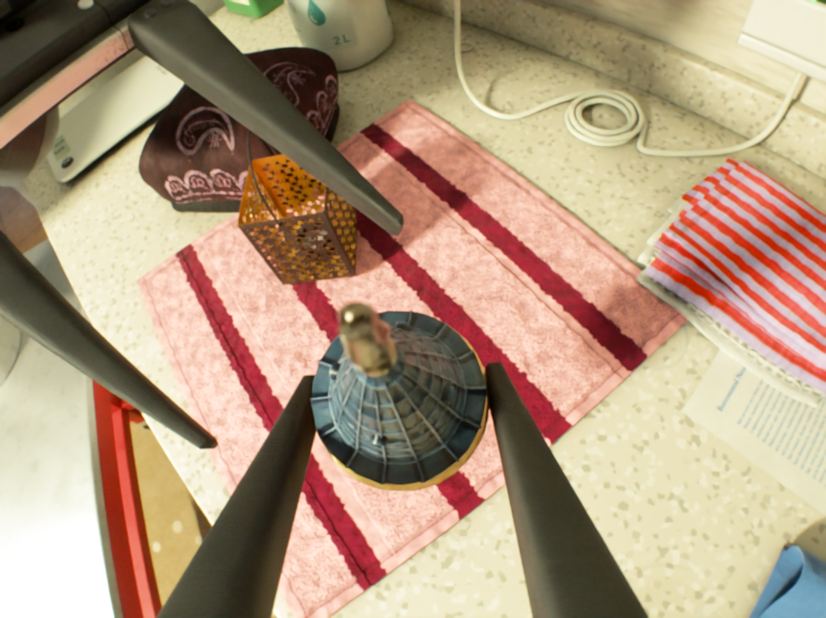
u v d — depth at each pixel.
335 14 0.445
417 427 0.066
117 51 0.151
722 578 0.222
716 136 0.374
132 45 0.155
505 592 0.243
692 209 0.312
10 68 0.126
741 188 0.311
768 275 0.278
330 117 0.432
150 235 0.438
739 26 0.316
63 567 0.423
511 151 0.404
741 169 0.318
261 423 0.315
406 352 0.053
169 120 0.370
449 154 0.410
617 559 0.240
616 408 0.282
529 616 0.234
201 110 0.364
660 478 0.256
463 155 0.406
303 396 0.099
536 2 0.437
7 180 0.267
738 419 0.262
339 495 0.282
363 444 0.078
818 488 0.231
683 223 0.309
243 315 0.363
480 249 0.354
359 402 0.058
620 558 0.240
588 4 0.407
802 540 0.221
